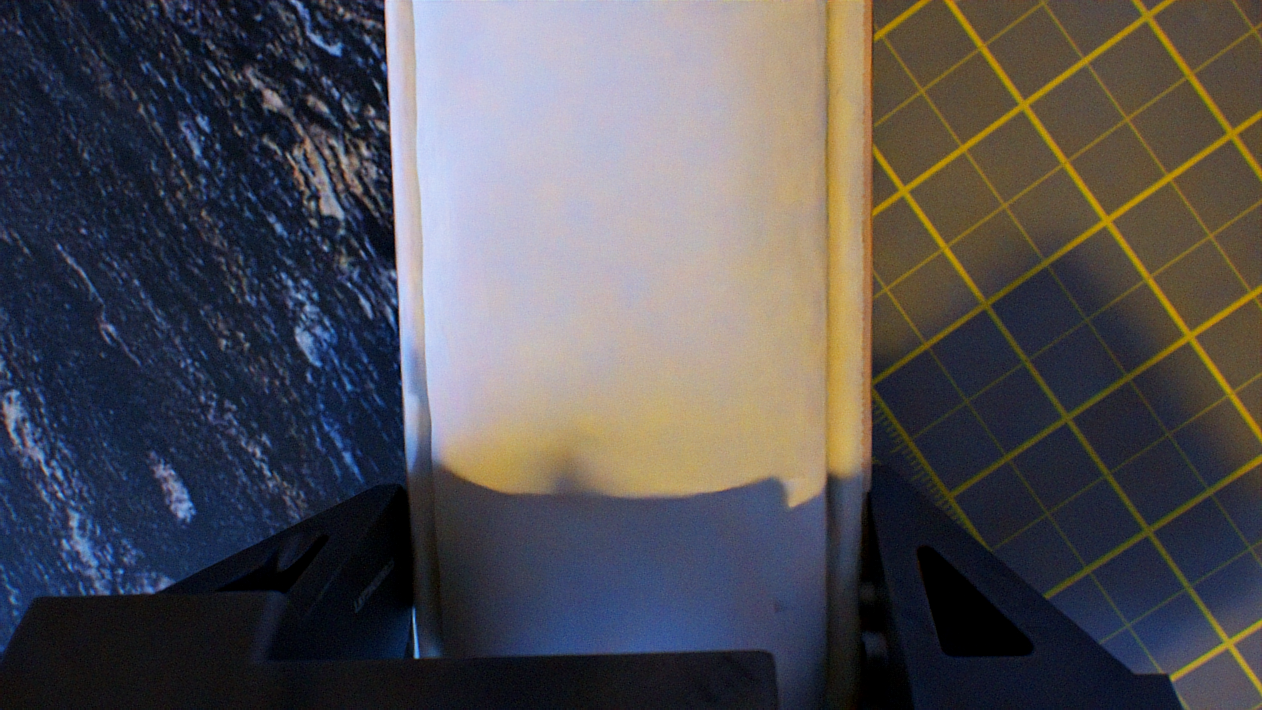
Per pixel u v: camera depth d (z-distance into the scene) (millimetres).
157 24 186
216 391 190
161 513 194
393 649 146
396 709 97
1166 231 167
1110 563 172
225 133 186
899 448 175
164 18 186
